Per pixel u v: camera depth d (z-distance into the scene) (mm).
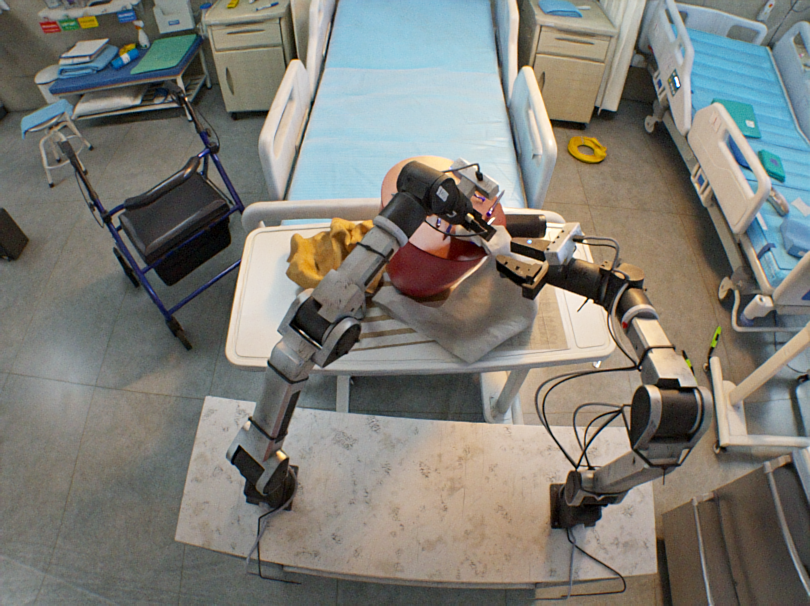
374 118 1994
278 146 1733
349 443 925
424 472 897
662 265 2402
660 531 1646
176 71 2644
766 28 2486
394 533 829
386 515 848
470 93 2126
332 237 1168
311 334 685
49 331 2070
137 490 1684
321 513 845
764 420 1899
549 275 794
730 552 1144
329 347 664
